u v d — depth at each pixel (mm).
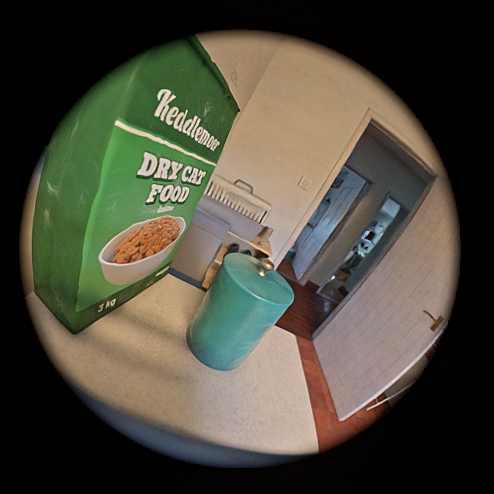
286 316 2202
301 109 1303
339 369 1480
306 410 289
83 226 164
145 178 195
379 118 1252
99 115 131
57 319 219
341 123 1309
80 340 220
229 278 248
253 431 226
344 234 2992
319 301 3093
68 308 204
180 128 200
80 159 144
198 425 205
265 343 394
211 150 294
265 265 271
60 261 183
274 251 1685
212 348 271
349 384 1317
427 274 1159
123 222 203
